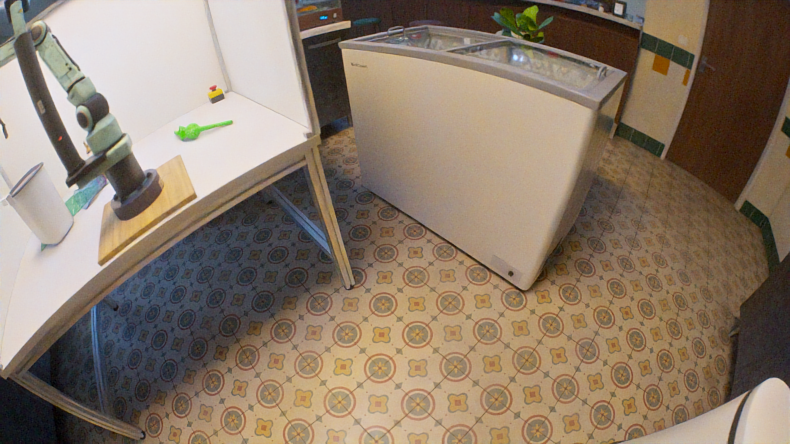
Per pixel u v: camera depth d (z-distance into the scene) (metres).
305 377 1.022
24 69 0.188
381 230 1.539
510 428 0.832
